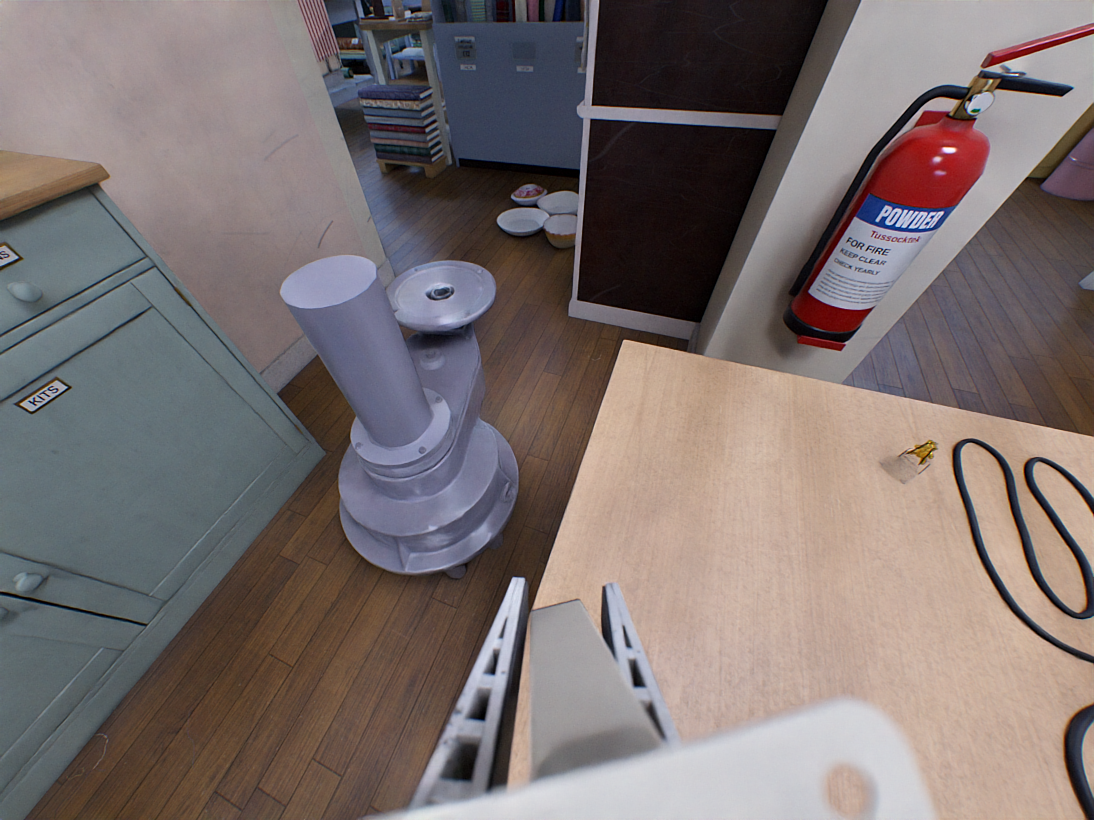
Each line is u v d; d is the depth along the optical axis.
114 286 0.712
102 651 0.850
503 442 1.071
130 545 0.852
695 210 1.256
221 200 1.187
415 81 4.955
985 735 0.268
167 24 0.972
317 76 1.367
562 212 2.416
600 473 0.411
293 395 1.525
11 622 0.699
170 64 0.997
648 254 1.421
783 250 0.897
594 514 0.383
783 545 0.356
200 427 0.927
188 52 1.024
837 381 1.097
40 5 0.788
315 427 1.418
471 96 2.585
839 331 0.829
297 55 1.285
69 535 0.749
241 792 0.807
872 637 0.307
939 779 0.255
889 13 0.598
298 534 1.160
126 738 0.871
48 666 0.771
